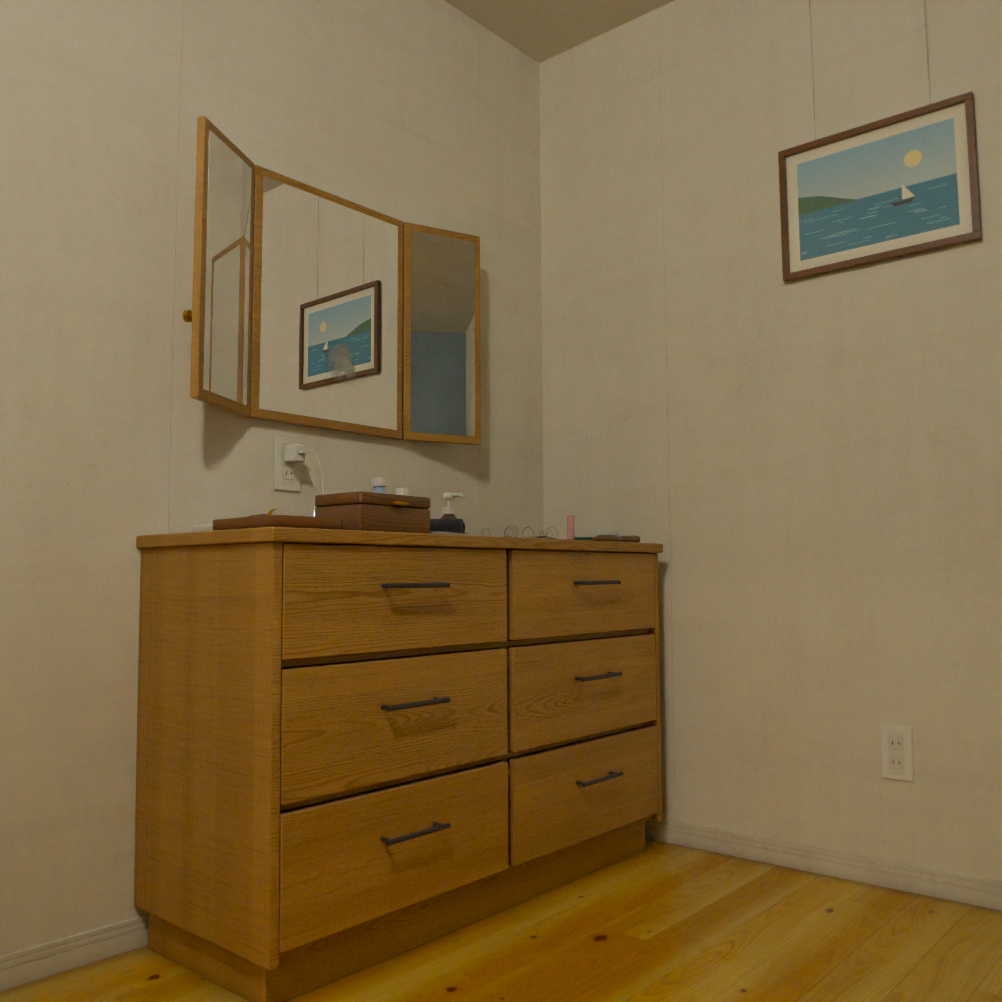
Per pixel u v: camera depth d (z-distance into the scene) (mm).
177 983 1567
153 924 1707
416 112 2421
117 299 1767
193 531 1772
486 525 2539
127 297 1783
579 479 2656
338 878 1546
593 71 2705
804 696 2184
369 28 2309
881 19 2149
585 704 2103
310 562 1540
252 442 1981
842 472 2154
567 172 2748
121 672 1732
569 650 2068
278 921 1453
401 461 2311
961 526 1977
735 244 2370
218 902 1536
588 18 2615
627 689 2236
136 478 1777
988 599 1933
